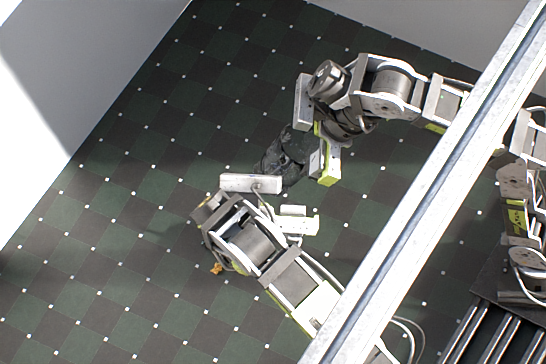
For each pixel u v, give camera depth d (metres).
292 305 1.589
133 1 2.416
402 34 2.426
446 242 2.199
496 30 2.209
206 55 2.525
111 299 2.278
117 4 2.372
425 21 2.330
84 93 2.404
